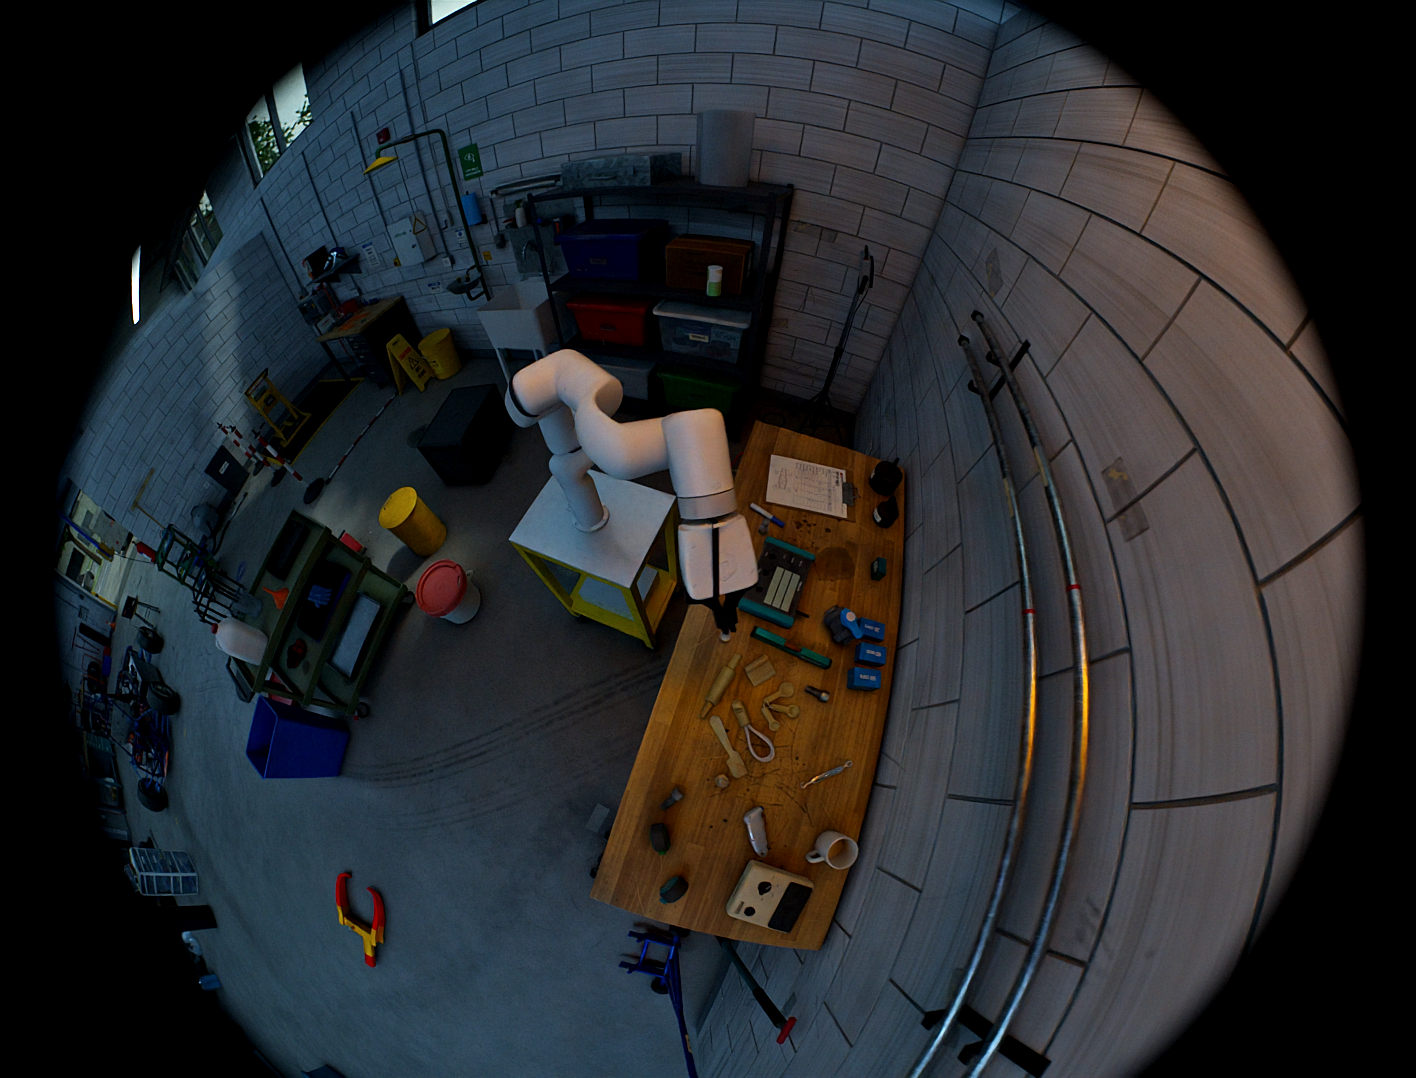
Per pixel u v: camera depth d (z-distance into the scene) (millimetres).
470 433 1965
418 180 1178
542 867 1361
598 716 1706
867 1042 301
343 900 981
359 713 1480
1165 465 235
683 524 476
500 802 1477
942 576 864
